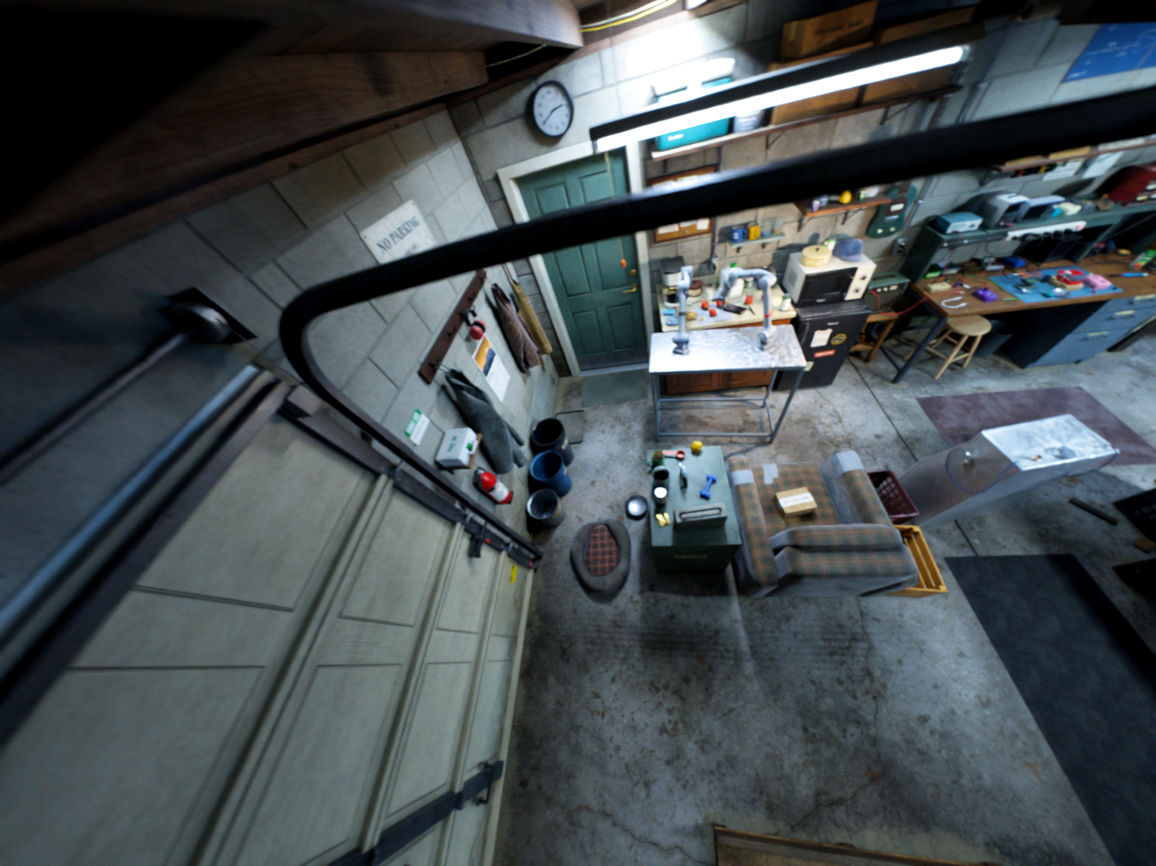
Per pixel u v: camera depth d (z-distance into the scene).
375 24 0.241
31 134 0.228
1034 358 2.308
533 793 1.632
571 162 2.065
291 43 0.616
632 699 1.793
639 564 2.263
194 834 0.589
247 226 0.810
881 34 1.270
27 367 0.477
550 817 1.558
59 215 0.371
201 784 0.609
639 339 3.281
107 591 0.490
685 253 2.469
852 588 1.456
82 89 0.206
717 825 1.396
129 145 0.427
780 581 1.502
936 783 1.314
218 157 0.534
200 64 0.196
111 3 0.107
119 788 0.508
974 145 0.396
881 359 2.807
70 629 0.449
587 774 1.633
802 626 1.804
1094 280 1.847
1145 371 2.139
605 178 2.132
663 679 1.818
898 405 2.493
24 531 0.462
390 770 1.021
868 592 1.596
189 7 0.129
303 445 0.906
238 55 0.199
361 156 1.195
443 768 1.298
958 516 1.855
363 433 1.140
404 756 1.117
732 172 0.445
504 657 1.910
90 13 0.176
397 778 1.075
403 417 1.342
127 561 0.516
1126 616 1.454
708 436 2.771
